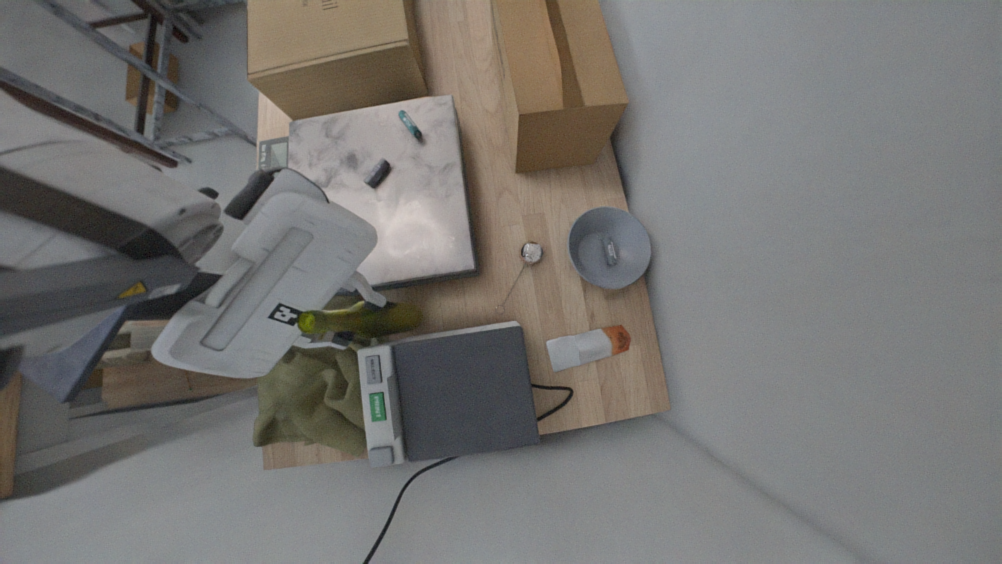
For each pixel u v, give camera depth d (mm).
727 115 207
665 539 196
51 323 84
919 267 117
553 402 334
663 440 334
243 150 1370
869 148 128
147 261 110
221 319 157
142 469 456
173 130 1391
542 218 368
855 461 153
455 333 247
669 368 352
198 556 238
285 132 389
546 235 365
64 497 382
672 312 329
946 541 118
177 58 1455
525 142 307
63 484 430
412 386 208
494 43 368
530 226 366
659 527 207
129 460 508
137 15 1315
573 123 284
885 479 139
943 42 100
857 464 152
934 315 115
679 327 319
